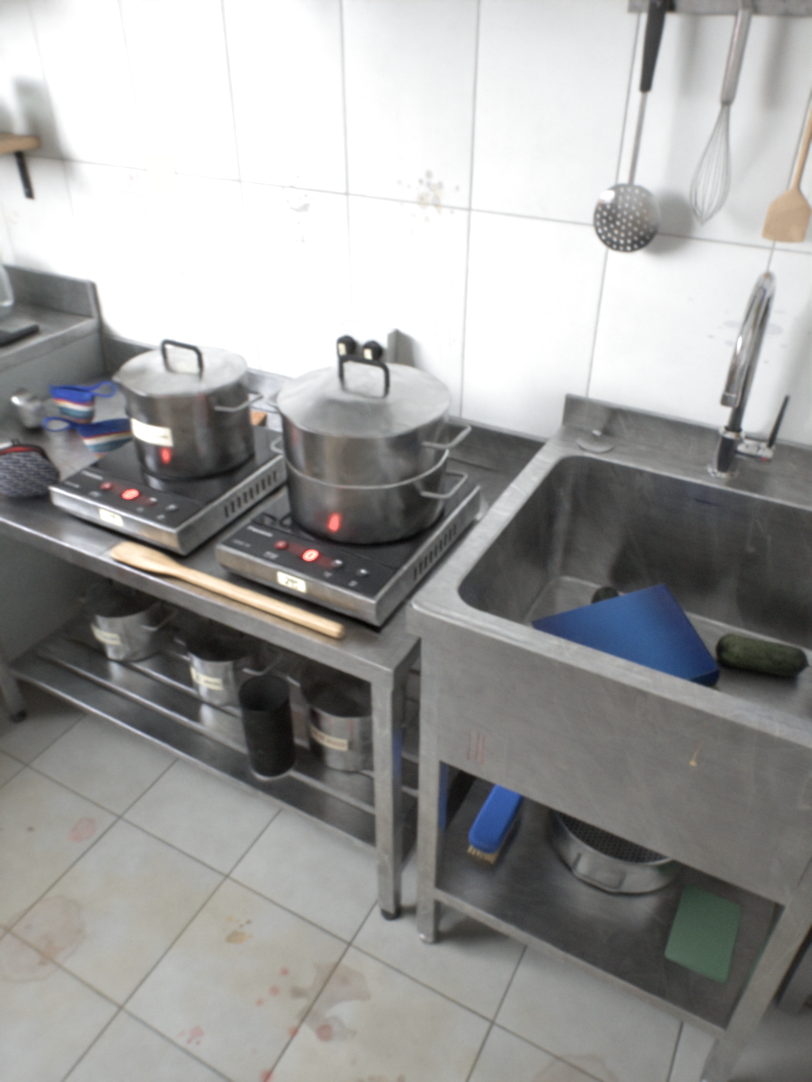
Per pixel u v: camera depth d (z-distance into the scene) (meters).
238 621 1.271
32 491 1.522
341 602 1.213
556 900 1.419
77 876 1.670
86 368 1.994
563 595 1.508
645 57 1.121
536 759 1.106
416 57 1.314
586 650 0.998
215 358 1.463
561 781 1.105
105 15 1.552
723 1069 1.290
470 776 1.889
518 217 1.367
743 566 1.372
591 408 1.461
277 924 1.587
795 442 1.326
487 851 1.452
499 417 1.582
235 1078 1.361
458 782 1.875
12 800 1.824
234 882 1.661
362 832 1.566
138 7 1.509
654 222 1.266
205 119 1.562
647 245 1.289
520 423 1.567
